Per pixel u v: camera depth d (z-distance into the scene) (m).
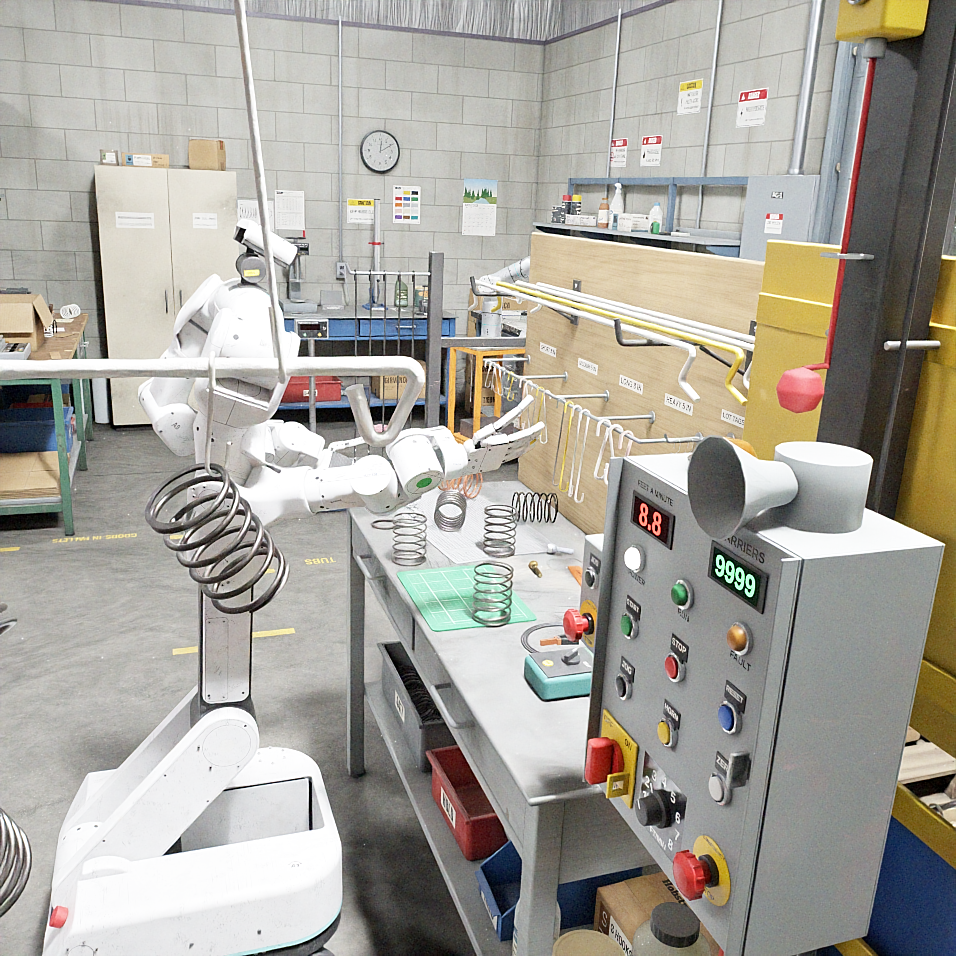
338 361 0.576
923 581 0.779
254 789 2.183
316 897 1.908
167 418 2.007
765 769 0.783
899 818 0.930
